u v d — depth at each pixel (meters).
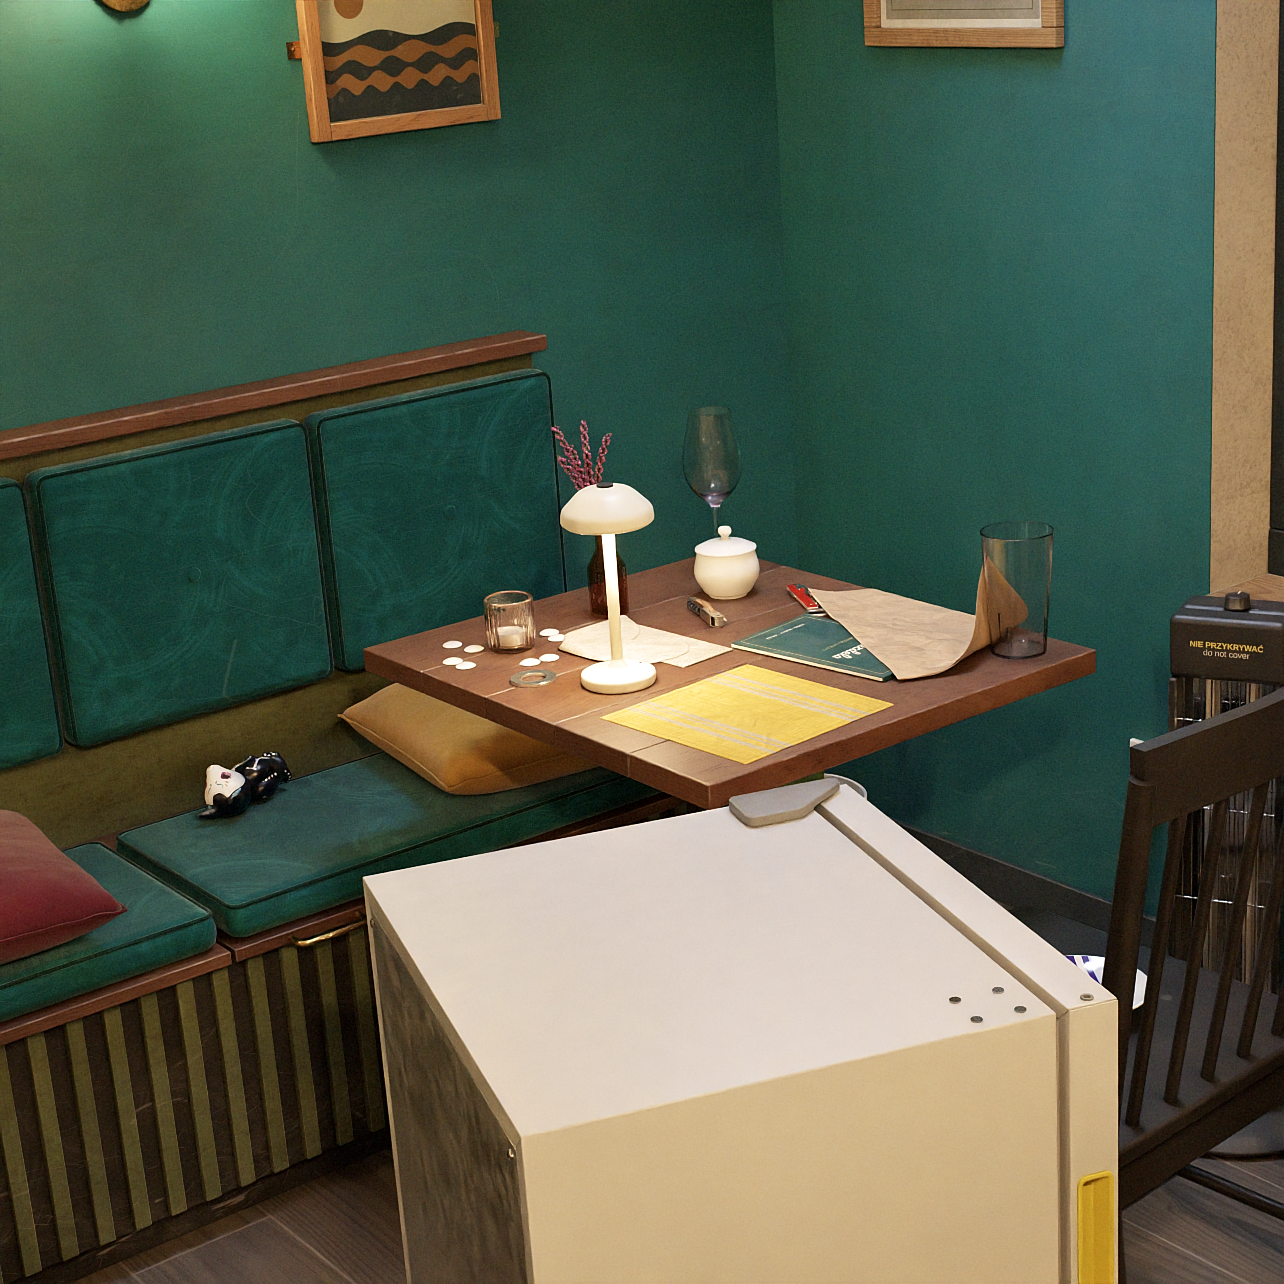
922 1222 1.659
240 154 3.258
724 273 3.842
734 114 3.785
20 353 3.120
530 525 3.588
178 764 3.364
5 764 3.134
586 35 3.575
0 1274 2.823
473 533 3.525
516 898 1.899
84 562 3.139
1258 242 3.253
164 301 3.233
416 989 1.806
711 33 3.722
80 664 3.167
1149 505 3.399
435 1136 1.831
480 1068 1.623
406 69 3.382
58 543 3.111
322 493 3.359
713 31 3.724
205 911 2.904
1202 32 3.122
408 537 3.453
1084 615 3.557
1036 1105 1.664
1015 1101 1.657
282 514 3.313
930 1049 1.620
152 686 3.242
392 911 1.890
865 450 3.867
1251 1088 2.383
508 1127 1.562
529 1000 1.719
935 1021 1.646
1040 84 3.371
